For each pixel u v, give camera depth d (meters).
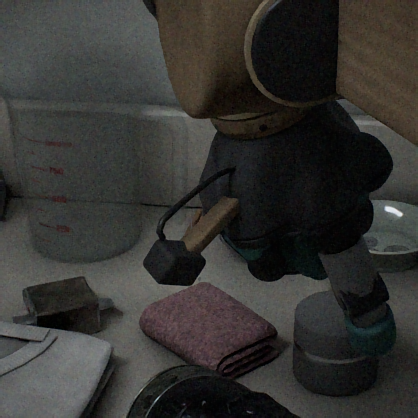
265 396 0.747
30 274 1.044
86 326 0.956
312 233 0.622
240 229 0.631
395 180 1.093
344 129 0.630
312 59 0.472
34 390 0.848
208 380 0.753
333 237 0.622
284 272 0.691
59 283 0.975
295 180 0.623
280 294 1.008
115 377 0.911
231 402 0.727
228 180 0.629
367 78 0.449
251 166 0.623
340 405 0.875
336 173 0.618
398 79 0.422
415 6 0.400
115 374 0.914
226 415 0.720
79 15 1.087
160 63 1.097
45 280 1.035
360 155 0.628
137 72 1.105
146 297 1.008
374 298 0.638
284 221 0.630
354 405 0.875
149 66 1.100
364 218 0.699
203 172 0.671
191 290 0.961
